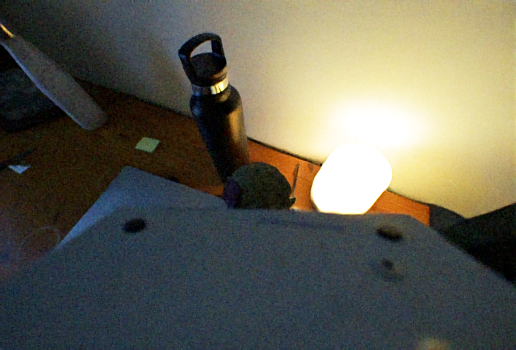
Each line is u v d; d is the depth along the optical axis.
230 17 0.297
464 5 0.185
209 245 0.052
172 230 0.059
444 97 0.249
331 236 0.056
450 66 0.223
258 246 0.052
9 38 0.364
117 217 0.066
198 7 0.308
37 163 0.499
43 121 0.571
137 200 0.405
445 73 0.230
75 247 0.051
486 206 0.346
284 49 0.296
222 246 0.052
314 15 0.246
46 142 0.535
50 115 0.570
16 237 0.401
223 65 0.224
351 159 0.297
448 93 0.244
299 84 0.330
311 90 0.329
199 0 0.298
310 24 0.255
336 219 0.065
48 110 0.562
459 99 0.243
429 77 0.240
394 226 0.061
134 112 0.574
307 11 0.246
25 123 0.558
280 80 0.341
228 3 0.282
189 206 0.391
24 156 0.512
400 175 0.382
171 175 0.454
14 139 0.549
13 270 0.368
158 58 0.445
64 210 0.426
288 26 0.269
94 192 0.444
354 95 0.301
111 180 0.458
